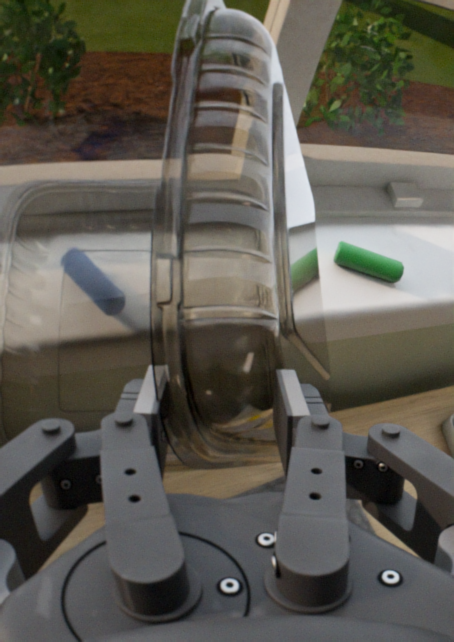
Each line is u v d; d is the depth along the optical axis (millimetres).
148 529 62
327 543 71
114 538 58
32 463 75
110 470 76
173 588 55
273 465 577
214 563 69
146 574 53
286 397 139
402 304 526
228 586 64
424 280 560
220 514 82
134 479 76
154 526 64
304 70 379
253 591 66
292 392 143
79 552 60
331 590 65
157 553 58
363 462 122
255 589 66
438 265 585
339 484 92
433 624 67
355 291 505
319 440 117
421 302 541
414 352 752
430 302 547
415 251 581
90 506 432
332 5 337
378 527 591
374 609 68
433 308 554
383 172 581
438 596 73
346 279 509
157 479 79
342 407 848
